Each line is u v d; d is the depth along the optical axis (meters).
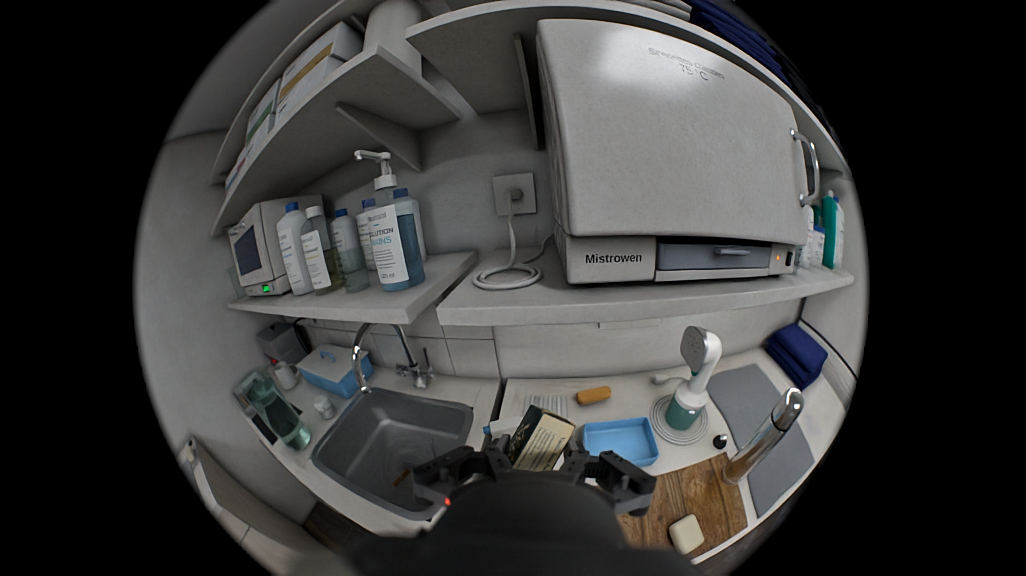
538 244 0.511
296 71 0.165
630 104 0.129
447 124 0.439
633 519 0.204
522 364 0.643
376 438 0.597
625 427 0.414
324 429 0.448
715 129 0.111
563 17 0.112
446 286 0.360
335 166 0.498
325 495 0.251
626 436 0.393
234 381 0.466
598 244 0.207
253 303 0.387
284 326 0.727
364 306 0.267
